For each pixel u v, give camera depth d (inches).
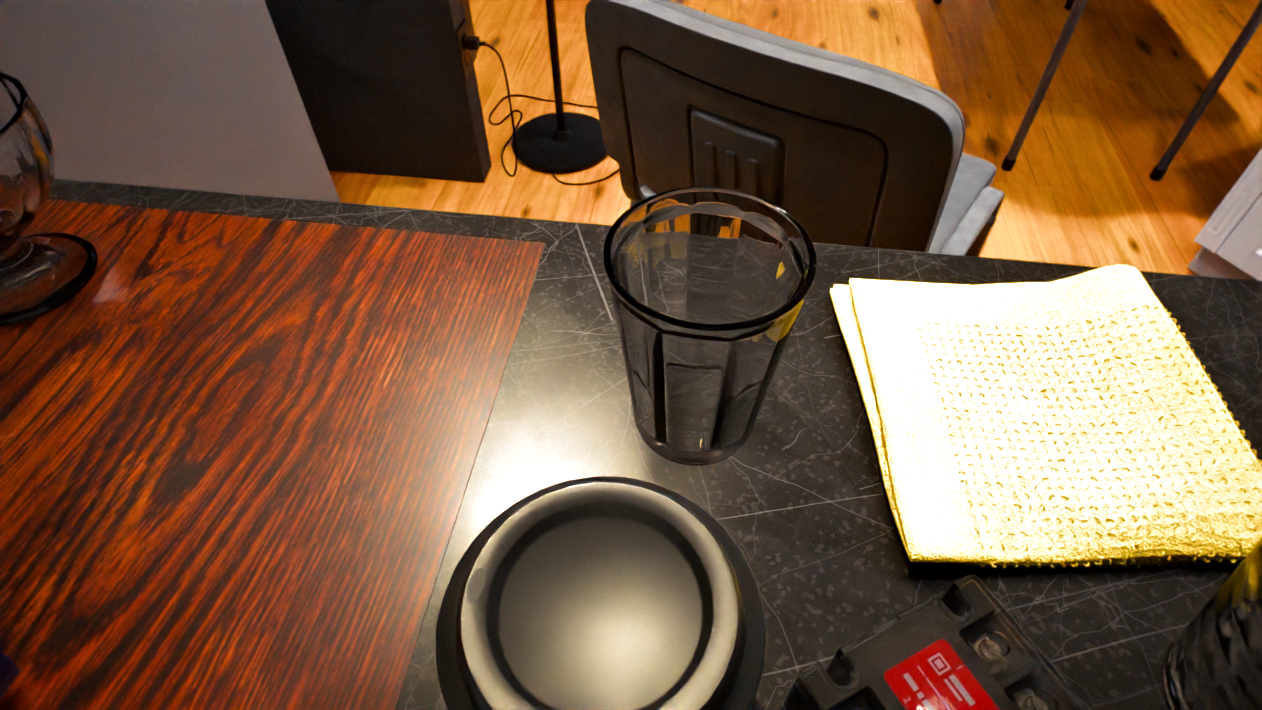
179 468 12.50
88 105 38.59
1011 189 75.10
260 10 44.85
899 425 12.44
